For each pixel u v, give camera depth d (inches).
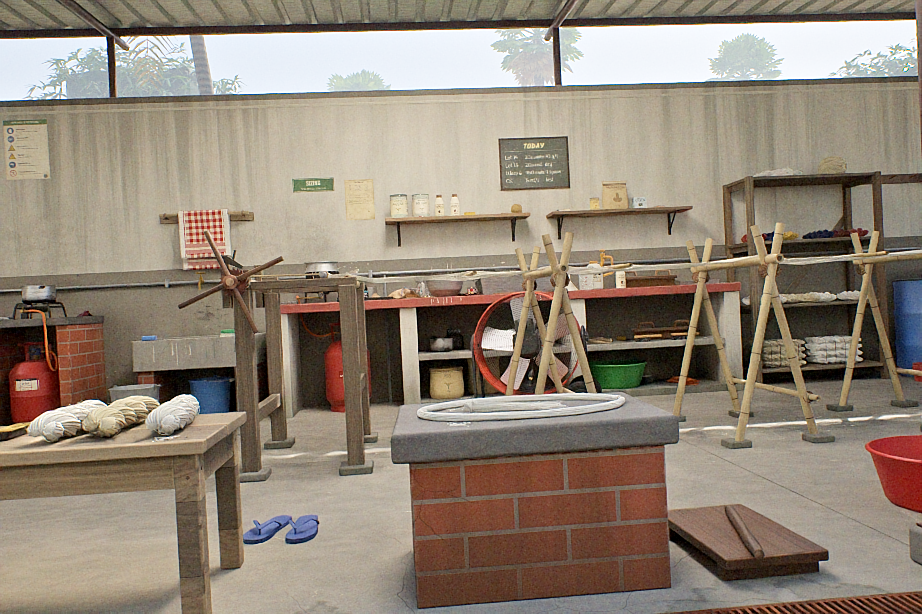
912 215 224.27
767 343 207.85
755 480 104.38
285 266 209.48
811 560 68.25
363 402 149.88
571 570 66.74
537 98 214.41
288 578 75.06
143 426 73.98
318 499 106.05
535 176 214.62
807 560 68.21
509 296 178.31
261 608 67.74
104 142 205.28
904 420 144.03
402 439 64.29
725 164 219.49
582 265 215.29
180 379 207.41
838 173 205.59
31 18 203.57
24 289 190.48
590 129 216.17
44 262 204.26
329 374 195.83
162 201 206.65
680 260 217.34
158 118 206.39
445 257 213.08
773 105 220.52
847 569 70.00
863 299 158.49
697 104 218.67
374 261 211.47
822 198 221.96
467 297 191.93
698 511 82.42
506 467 66.20
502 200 214.26
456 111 213.00
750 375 126.56
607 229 216.80
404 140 211.88
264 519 97.11
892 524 82.39
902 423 141.07
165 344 187.10
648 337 199.92
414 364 192.15
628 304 217.47
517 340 152.75
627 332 217.51
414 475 65.55
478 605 65.96
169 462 64.59
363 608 66.58
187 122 207.03
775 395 186.54
